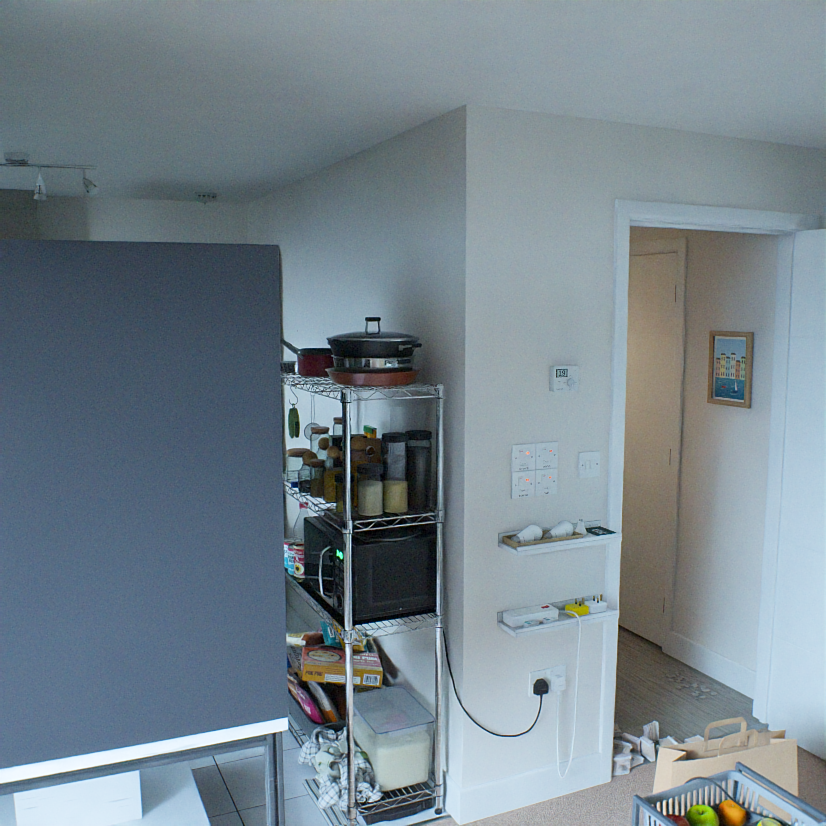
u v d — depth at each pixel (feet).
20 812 7.658
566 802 9.722
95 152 10.925
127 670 5.113
